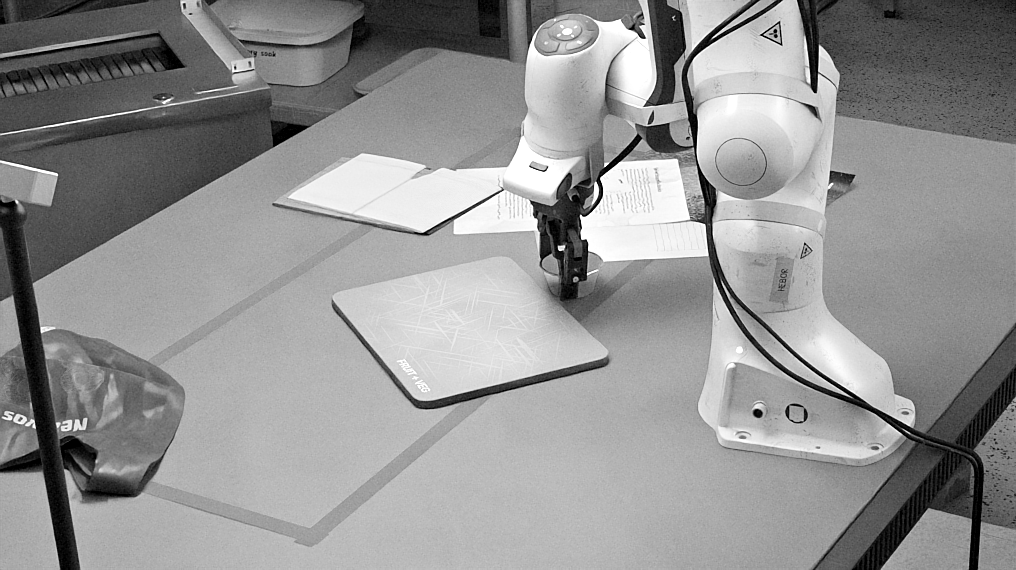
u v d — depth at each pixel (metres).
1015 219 2.593
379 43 4.151
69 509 1.852
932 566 2.974
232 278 2.540
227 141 3.246
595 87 2.249
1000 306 2.382
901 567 2.975
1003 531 3.046
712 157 1.953
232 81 3.251
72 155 3.162
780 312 2.086
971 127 5.048
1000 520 3.486
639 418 2.188
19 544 2.021
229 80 3.256
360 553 1.980
